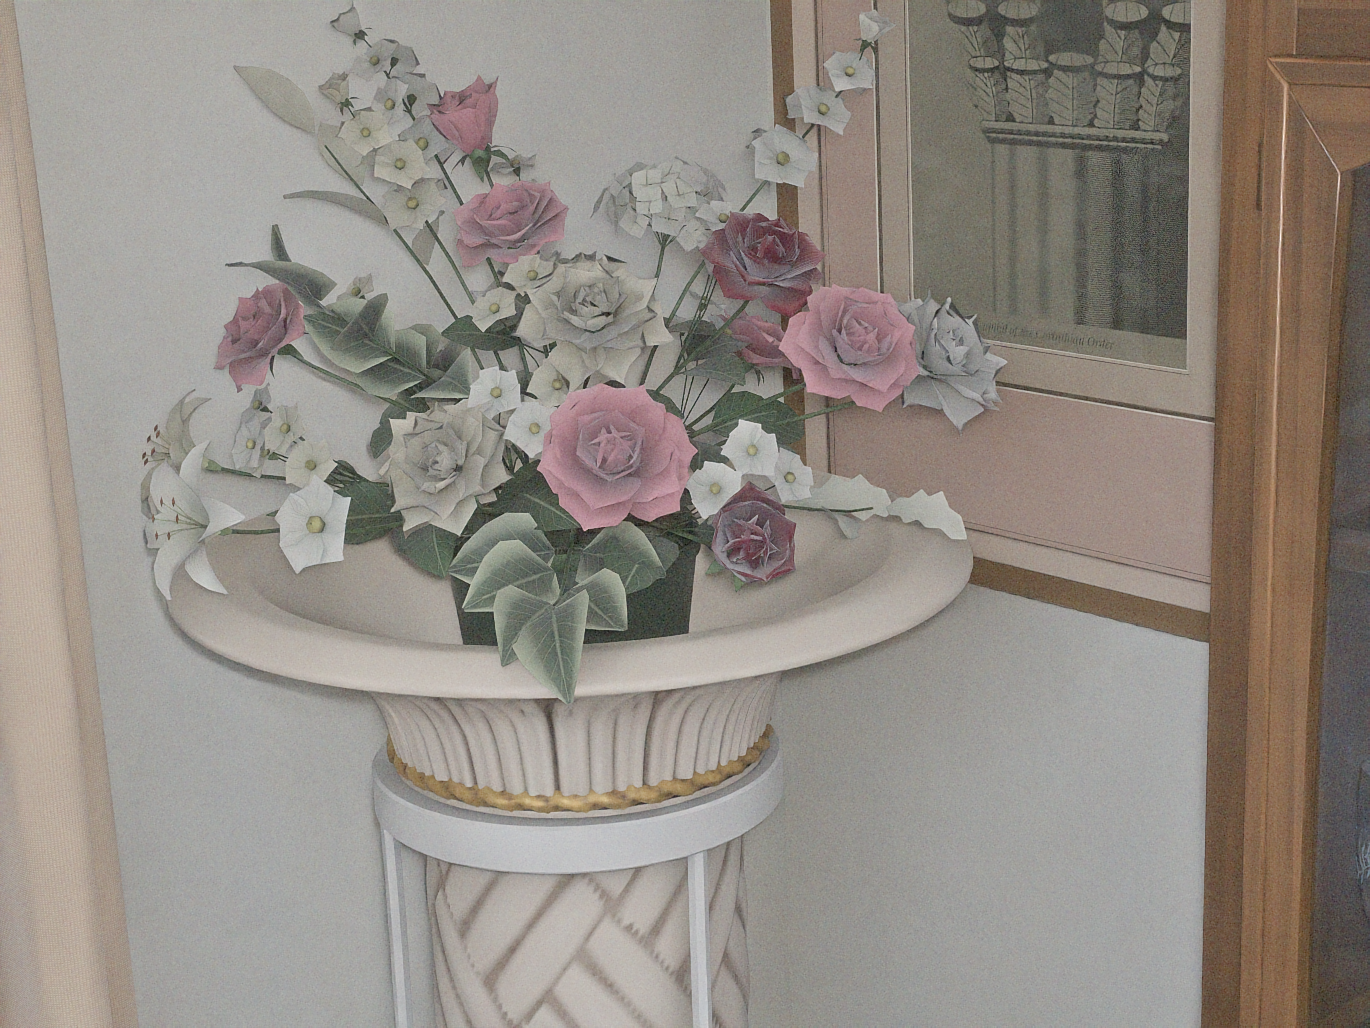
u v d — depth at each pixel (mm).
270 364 1725
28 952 1570
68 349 1828
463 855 1693
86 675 1591
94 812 1613
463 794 1692
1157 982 2138
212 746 1977
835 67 1710
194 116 1867
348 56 1953
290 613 1629
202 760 1972
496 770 1674
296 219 1945
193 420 1912
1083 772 2153
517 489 1641
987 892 2272
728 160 2257
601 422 1537
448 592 1898
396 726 1722
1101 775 2138
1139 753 2100
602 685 1491
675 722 1661
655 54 2174
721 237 1643
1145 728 2090
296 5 1912
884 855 2367
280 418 1666
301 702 2030
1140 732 2095
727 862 1778
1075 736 2151
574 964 1727
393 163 1686
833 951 2452
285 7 1906
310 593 1774
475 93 1735
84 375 1840
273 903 2046
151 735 1935
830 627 1564
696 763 1697
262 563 1770
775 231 1656
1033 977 2250
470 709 1629
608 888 1714
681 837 1691
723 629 1558
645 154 2186
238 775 1999
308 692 2033
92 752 1604
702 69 2216
